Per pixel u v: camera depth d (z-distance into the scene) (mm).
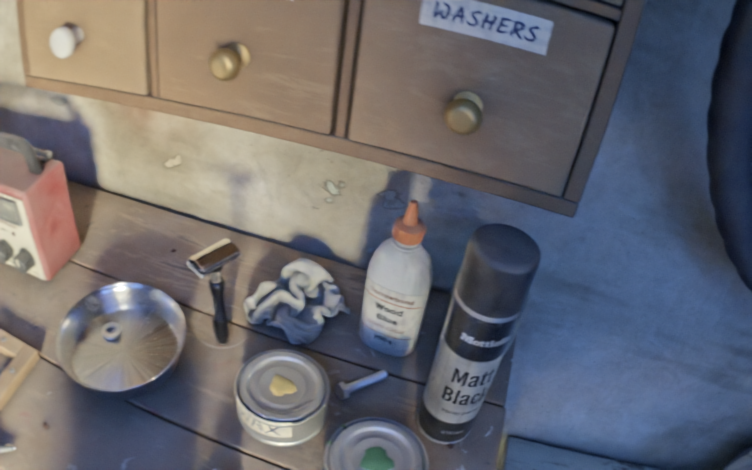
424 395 537
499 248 413
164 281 660
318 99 408
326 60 387
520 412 838
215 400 546
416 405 579
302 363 551
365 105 401
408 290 560
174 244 713
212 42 399
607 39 324
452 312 456
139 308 604
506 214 638
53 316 584
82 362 532
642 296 651
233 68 380
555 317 708
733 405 717
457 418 516
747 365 667
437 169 420
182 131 688
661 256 611
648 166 552
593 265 646
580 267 652
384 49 371
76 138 746
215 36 395
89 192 772
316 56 387
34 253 584
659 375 720
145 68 430
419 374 612
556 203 409
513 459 829
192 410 531
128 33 410
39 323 572
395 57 373
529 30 336
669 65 481
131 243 702
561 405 806
